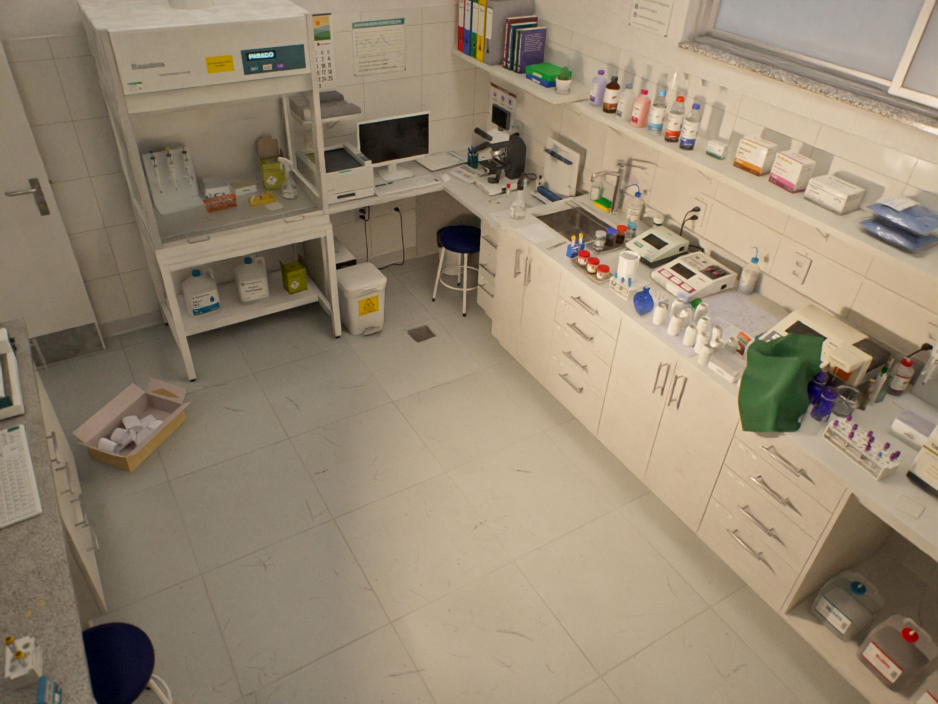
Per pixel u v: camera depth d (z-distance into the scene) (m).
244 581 2.952
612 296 3.183
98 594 2.630
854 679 2.596
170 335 4.297
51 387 3.874
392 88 4.368
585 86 3.881
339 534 3.163
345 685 2.618
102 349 4.134
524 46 3.936
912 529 2.177
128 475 3.390
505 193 4.345
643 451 3.293
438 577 3.005
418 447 3.618
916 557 2.951
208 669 2.646
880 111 2.562
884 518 2.310
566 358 3.632
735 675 2.711
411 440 3.656
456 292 4.816
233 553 3.060
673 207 3.591
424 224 5.038
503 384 4.050
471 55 4.265
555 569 3.061
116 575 2.951
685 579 3.047
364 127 4.196
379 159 4.365
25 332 2.793
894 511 2.232
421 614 2.862
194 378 3.948
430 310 4.627
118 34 2.880
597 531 3.234
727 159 3.101
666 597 2.972
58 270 3.763
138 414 3.706
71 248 3.737
